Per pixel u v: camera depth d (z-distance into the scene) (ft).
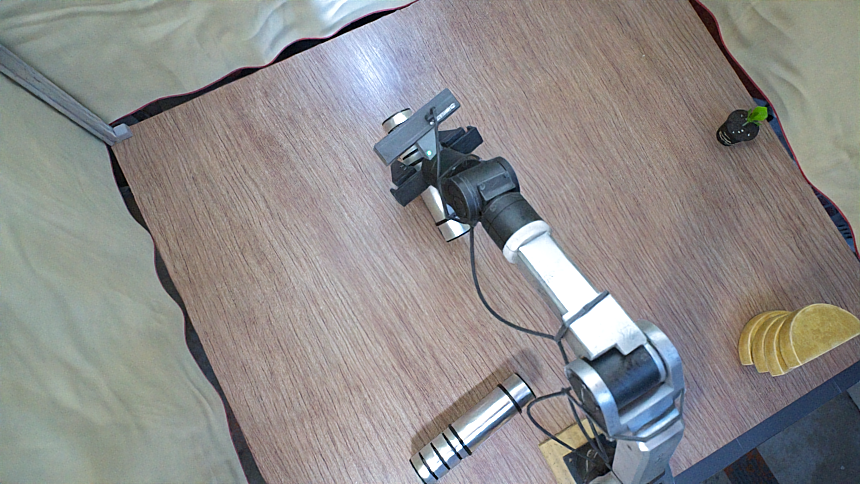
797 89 2.901
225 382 2.617
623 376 1.535
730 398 2.778
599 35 3.118
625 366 1.544
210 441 2.315
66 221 2.003
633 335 1.558
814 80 2.785
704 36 3.166
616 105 3.043
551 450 2.638
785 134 3.067
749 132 2.890
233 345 2.652
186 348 2.604
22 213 1.769
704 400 2.766
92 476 1.471
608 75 3.074
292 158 2.851
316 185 2.833
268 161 2.839
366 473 2.585
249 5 2.476
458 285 2.787
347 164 2.866
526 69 3.045
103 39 2.299
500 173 1.895
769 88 3.056
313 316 2.706
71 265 1.912
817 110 2.821
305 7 2.705
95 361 1.778
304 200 2.813
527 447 2.661
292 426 2.601
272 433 2.589
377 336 2.710
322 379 2.652
